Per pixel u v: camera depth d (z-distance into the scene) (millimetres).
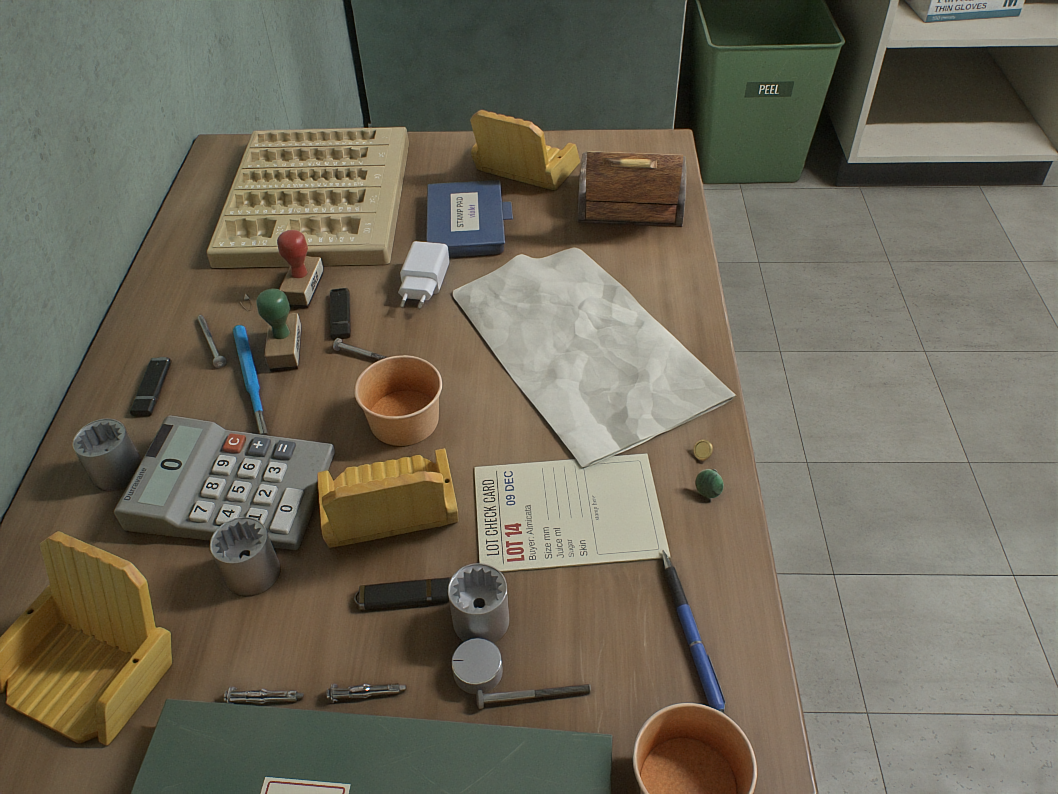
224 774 583
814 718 1390
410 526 731
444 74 2083
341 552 725
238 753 592
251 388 838
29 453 804
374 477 767
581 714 629
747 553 715
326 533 699
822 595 1534
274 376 863
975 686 1418
